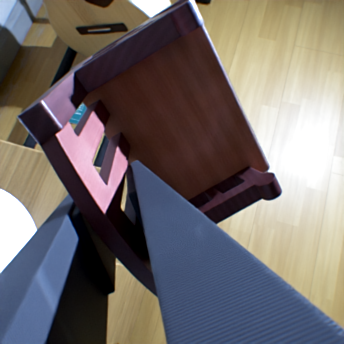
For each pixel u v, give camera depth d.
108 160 0.092
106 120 0.100
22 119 0.063
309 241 0.990
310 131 1.096
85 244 0.069
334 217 1.009
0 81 1.192
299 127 1.102
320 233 0.996
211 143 0.115
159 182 0.064
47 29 1.264
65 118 0.070
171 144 0.113
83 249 0.068
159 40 0.088
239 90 1.152
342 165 1.057
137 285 0.690
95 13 0.909
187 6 0.083
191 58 0.103
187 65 0.104
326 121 1.104
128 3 0.839
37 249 0.052
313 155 1.071
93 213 0.069
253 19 1.240
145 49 0.089
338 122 1.101
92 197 0.068
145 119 0.109
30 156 0.304
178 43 0.101
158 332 0.933
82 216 0.069
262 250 0.988
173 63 0.103
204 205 0.115
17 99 1.178
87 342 0.050
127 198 0.096
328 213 1.013
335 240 0.988
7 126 1.147
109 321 0.484
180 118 0.110
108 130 0.109
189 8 0.083
